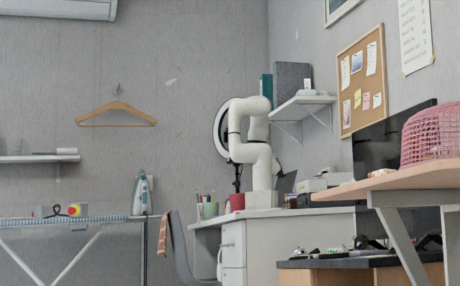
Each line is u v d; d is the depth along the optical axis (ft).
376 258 7.265
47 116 14.073
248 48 16.064
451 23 8.962
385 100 10.482
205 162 15.138
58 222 12.529
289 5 14.962
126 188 14.387
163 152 14.830
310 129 13.510
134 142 14.637
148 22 15.273
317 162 13.102
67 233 13.779
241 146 10.689
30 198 13.646
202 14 15.796
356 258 7.589
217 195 15.095
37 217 12.853
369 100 11.003
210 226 12.105
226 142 14.648
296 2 14.551
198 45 15.611
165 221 11.924
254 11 16.310
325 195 6.274
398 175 5.013
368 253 8.243
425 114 5.407
